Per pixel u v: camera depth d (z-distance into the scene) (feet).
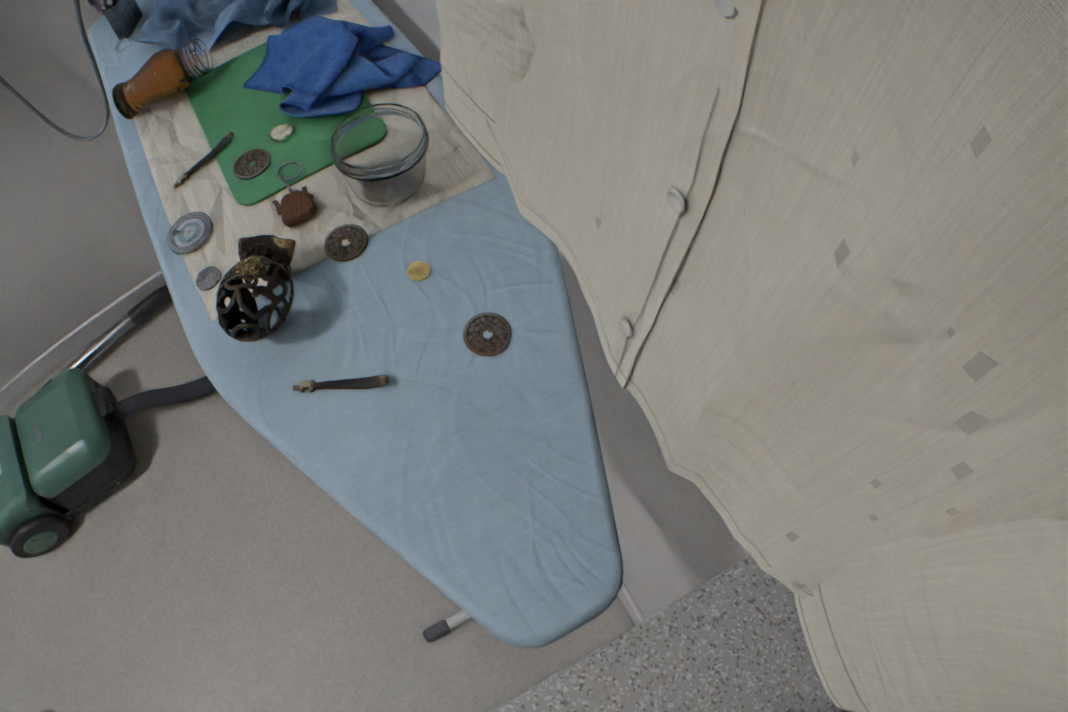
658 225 0.888
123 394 4.943
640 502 3.194
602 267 1.197
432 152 2.007
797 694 1.629
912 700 0.804
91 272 4.407
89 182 3.657
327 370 1.868
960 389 0.547
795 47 0.469
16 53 2.560
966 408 0.558
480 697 4.513
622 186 0.982
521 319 1.892
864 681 0.946
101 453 4.235
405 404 1.846
